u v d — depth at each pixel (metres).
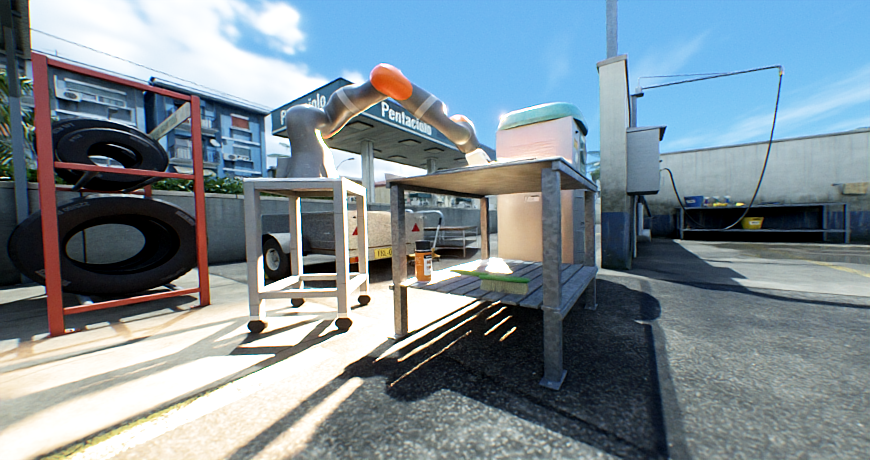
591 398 0.674
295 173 1.170
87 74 1.178
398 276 1.049
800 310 1.271
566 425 0.584
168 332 1.124
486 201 1.648
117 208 1.420
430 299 1.542
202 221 1.481
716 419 0.597
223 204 3.180
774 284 1.750
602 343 0.968
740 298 1.459
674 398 0.669
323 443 0.549
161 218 1.557
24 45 2.044
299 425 0.599
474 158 1.339
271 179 1.086
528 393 0.697
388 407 0.650
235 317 1.292
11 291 1.886
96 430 0.592
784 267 2.314
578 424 0.587
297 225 1.429
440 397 0.684
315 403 0.668
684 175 5.582
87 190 1.921
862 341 0.952
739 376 0.756
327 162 1.238
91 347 0.996
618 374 0.775
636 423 0.589
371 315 1.294
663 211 5.791
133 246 2.611
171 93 1.387
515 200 1.769
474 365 0.835
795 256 2.913
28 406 0.674
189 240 1.647
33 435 0.580
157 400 0.690
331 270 2.520
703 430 0.567
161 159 1.698
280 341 1.022
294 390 0.724
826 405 0.636
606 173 2.361
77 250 2.350
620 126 2.292
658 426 0.580
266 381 0.763
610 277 2.039
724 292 1.590
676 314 1.244
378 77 1.082
